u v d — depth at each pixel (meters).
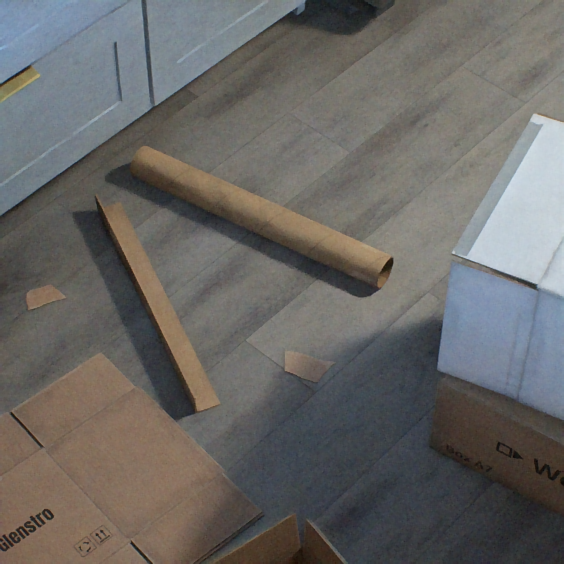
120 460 2.633
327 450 2.656
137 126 3.200
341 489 2.603
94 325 2.844
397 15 3.440
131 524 2.547
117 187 3.082
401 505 2.581
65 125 2.887
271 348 2.807
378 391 2.741
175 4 2.948
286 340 2.819
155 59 2.985
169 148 3.156
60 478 2.607
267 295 2.891
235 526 2.545
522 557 2.511
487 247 2.312
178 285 2.908
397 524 2.556
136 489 2.594
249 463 2.639
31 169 2.868
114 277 2.922
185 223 3.015
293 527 2.323
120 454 2.642
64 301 2.883
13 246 2.977
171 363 2.778
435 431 2.614
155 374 2.768
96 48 2.822
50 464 2.627
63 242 2.983
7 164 2.815
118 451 2.646
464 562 2.506
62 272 2.931
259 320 2.851
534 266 2.283
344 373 2.768
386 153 3.144
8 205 2.873
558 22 3.424
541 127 2.487
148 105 3.051
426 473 2.623
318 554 2.317
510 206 2.368
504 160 3.130
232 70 3.316
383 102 3.247
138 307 2.873
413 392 2.739
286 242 2.934
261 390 2.743
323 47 3.366
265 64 3.329
